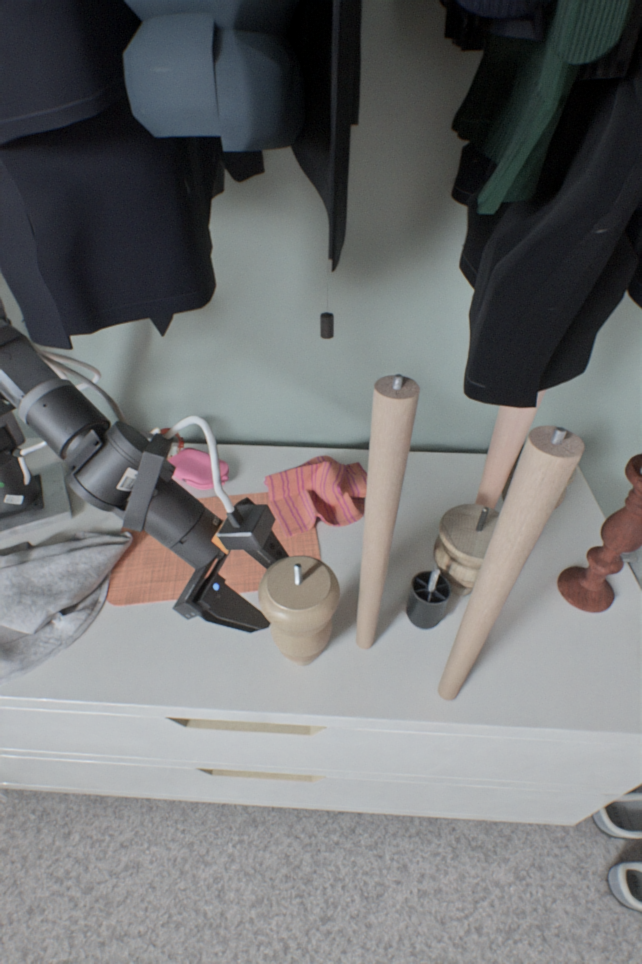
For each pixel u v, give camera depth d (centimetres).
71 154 28.7
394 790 75.4
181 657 61.0
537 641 62.7
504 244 31.7
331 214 22.7
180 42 20.5
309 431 95.7
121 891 87.4
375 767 67.9
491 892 87.4
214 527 48.2
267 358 84.9
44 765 76.7
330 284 75.3
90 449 43.3
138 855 91.3
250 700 57.1
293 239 71.0
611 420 89.9
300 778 74.8
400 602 67.0
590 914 85.2
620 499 103.9
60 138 28.0
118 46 23.7
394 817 95.9
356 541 75.1
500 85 35.2
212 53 20.5
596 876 89.1
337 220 23.3
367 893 87.3
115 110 27.7
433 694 57.7
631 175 24.1
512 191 26.6
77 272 33.7
